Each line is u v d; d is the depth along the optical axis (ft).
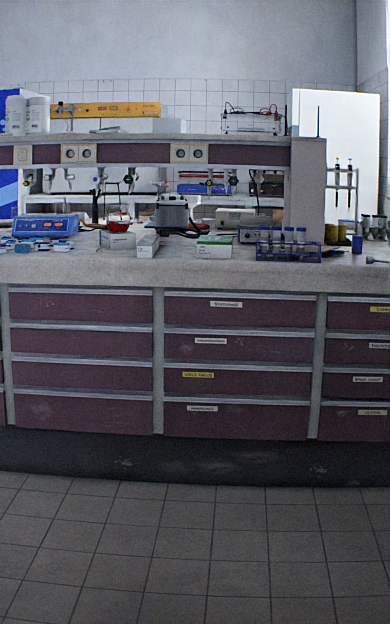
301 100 16.465
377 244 9.993
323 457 8.799
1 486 8.689
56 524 7.819
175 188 22.315
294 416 8.405
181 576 6.856
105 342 8.343
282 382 8.319
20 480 8.900
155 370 8.461
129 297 8.205
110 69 21.583
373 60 18.256
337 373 8.254
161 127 9.543
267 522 8.011
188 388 8.406
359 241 8.798
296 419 8.412
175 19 21.086
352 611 6.180
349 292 7.994
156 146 9.612
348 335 8.130
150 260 8.015
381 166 17.595
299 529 7.832
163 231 10.115
